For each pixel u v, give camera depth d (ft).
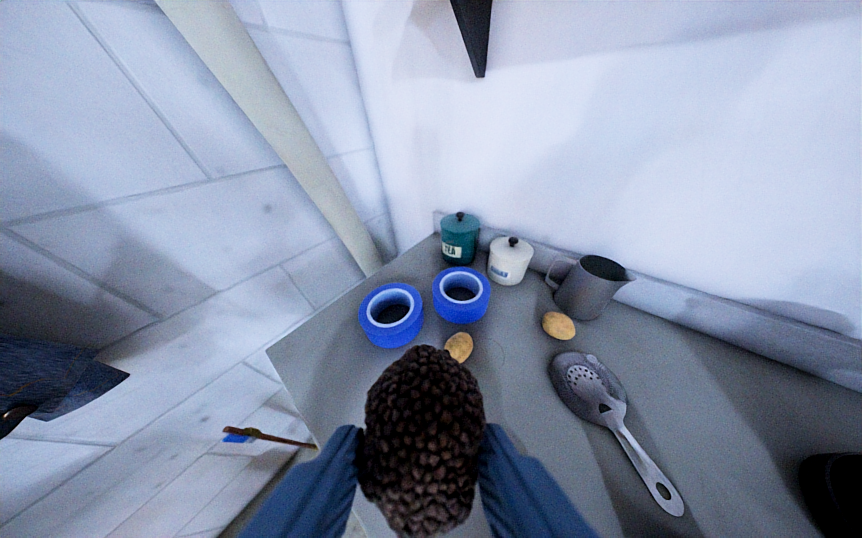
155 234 1.144
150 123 1.000
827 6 0.544
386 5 1.229
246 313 1.675
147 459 1.519
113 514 1.483
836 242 0.725
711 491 0.652
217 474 2.029
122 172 0.991
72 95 0.836
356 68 1.625
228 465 2.090
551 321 1.043
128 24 0.870
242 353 1.772
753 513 0.615
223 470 2.066
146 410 1.406
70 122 0.853
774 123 0.677
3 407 0.707
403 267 1.621
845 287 0.764
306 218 1.764
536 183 1.249
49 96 0.804
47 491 1.191
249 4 1.098
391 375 0.255
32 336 0.969
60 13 0.765
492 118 1.204
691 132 0.790
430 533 0.200
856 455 0.654
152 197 1.088
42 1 0.737
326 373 0.993
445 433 0.201
